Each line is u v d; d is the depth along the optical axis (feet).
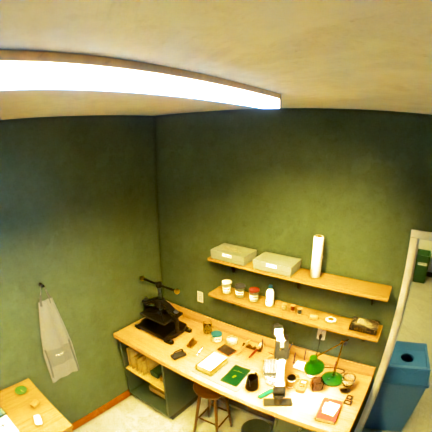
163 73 2.816
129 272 9.746
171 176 9.764
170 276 10.675
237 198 8.540
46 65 1.905
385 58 2.076
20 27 1.325
